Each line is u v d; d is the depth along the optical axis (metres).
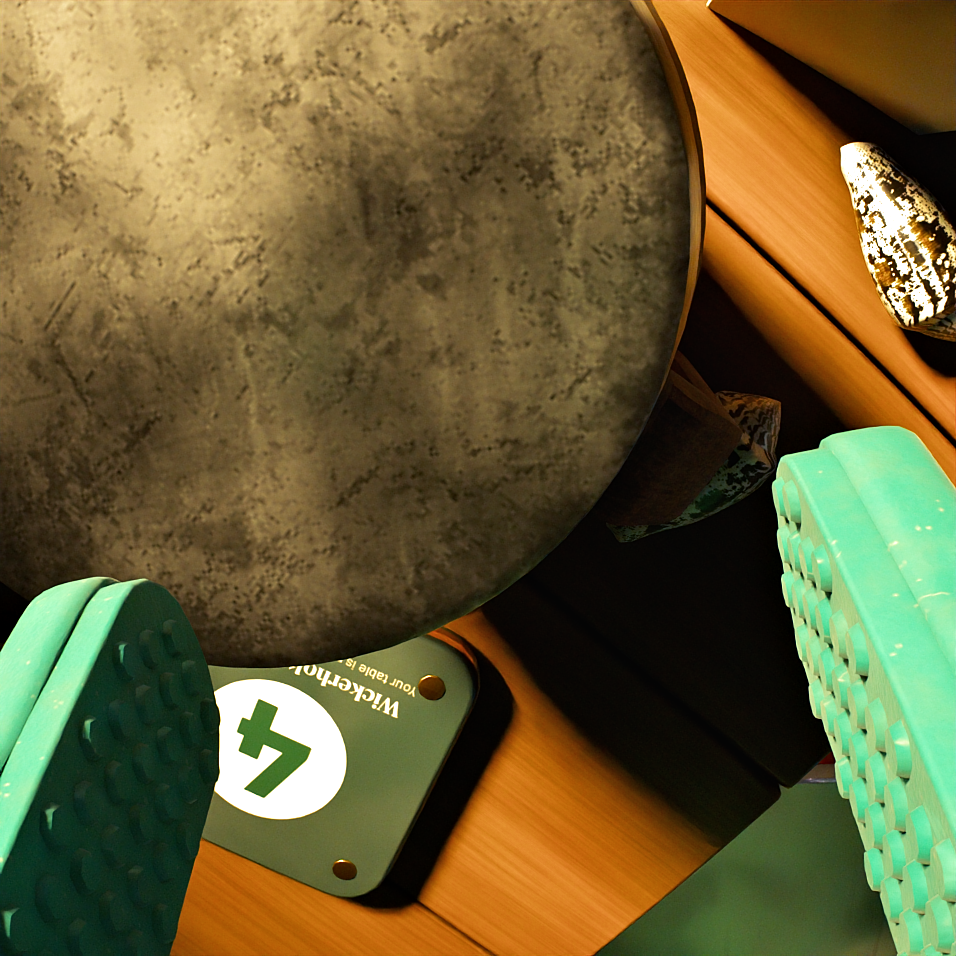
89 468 0.128
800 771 0.322
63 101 0.114
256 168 0.117
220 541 0.130
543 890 0.341
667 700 0.321
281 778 0.319
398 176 0.117
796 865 0.483
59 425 0.126
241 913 0.354
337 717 0.312
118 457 0.127
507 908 0.344
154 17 0.111
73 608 0.077
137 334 0.123
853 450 0.072
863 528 0.065
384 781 0.317
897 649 0.055
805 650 0.078
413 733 0.311
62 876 0.061
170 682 0.082
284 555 0.131
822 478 0.071
